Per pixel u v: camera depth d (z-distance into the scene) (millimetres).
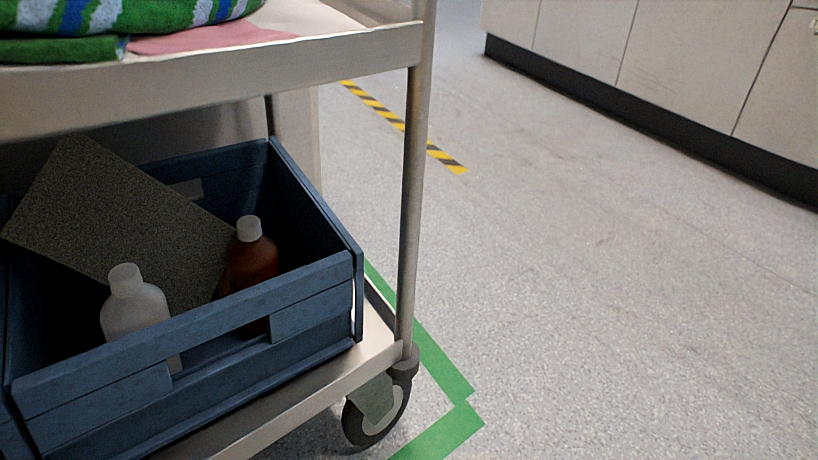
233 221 751
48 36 350
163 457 497
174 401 494
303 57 363
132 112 307
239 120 859
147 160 792
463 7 2904
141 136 772
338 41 376
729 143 1508
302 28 452
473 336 919
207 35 397
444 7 2871
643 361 908
